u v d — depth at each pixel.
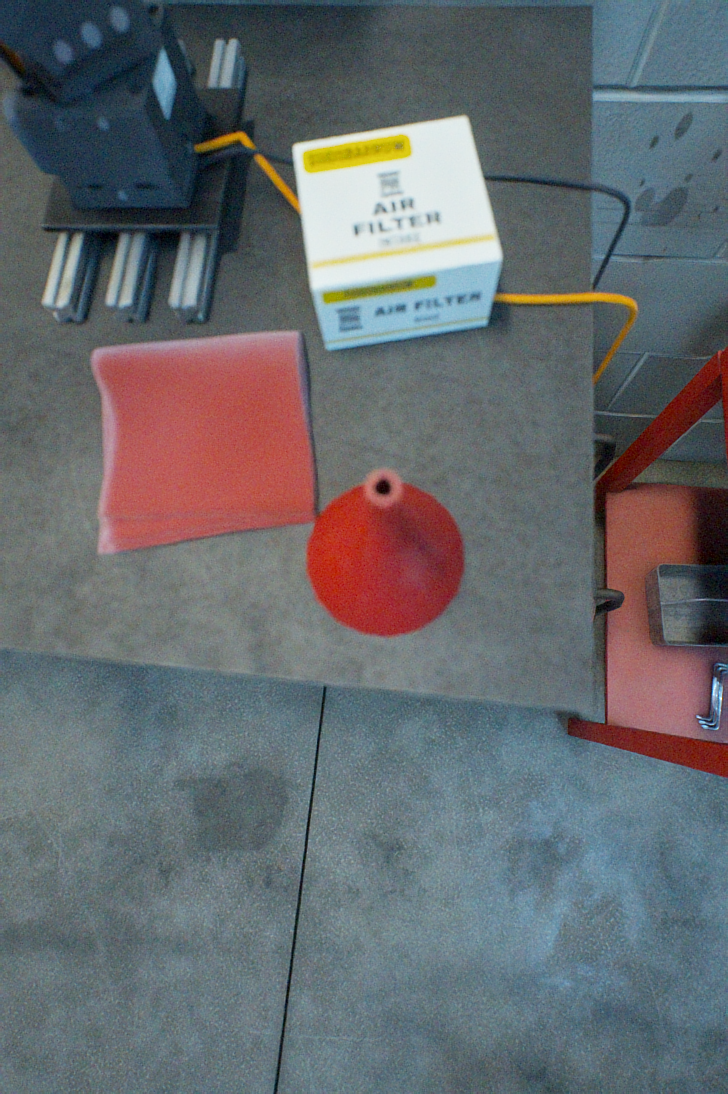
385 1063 1.010
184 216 0.379
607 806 1.101
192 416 0.346
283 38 0.456
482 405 0.357
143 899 1.105
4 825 1.157
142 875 1.117
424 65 0.439
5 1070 1.042
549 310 0.373
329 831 1.119
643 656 0.970
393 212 0.327
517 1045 1.006
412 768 1.142
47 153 0.345
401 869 1.093
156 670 1.226
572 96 0.422
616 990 1.019
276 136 0.428
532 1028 1.011
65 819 1.153
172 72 0.352
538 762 1.130
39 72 0.315
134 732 1.193
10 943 1.098
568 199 0.396
